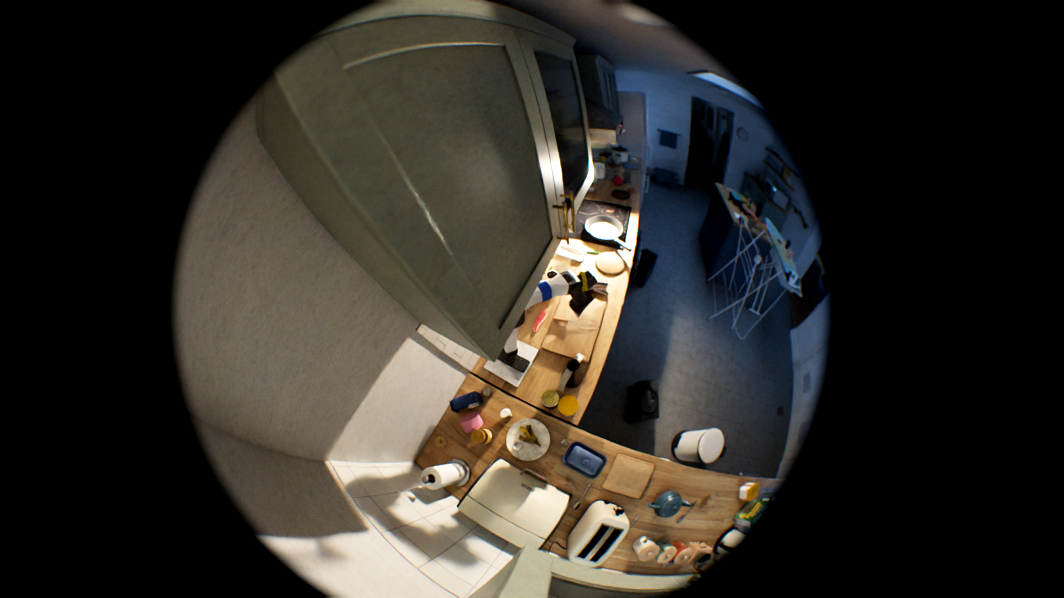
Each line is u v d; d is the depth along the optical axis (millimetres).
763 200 1058
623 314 1926
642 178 2187
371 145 152
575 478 684
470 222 340
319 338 416
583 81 756
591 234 1310
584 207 1566
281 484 193
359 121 125
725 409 1041
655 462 594
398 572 183
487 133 287
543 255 629
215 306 138
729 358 1245
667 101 1555
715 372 1265
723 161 2124
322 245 366
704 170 2896
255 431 222
